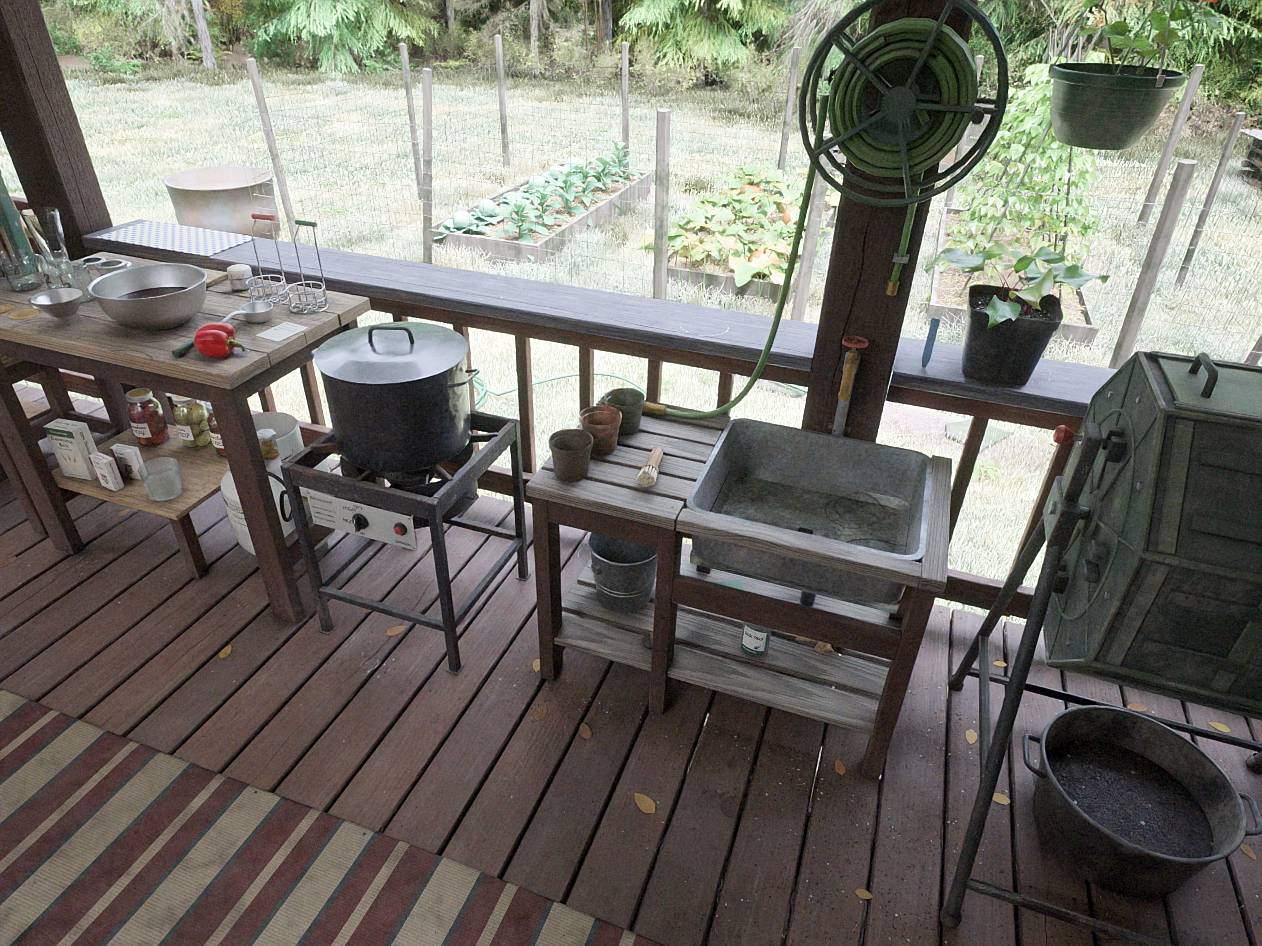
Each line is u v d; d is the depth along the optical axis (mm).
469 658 2177
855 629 1678
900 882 1678
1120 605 1201
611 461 1870
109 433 2736
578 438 1814
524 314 2178
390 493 1862
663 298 5865
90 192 2615
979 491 4550
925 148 1488
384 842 1717
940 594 2290
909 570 1557
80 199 2589
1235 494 1145
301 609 2276
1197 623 1179
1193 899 1666
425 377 1800
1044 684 2150
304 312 2113
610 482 1796
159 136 12087
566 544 2608
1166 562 1141
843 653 2040
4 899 1600
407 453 1888
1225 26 14118
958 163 1575
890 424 5149
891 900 1646
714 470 1914
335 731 1965
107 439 2730
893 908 1632
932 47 1417
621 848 1726
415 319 6448
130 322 1927
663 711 2025
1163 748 1799
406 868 1670
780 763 1918
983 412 1977
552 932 1568
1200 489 1157
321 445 2018
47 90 2427
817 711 1862
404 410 1825
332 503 1945
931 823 1795
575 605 2145
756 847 1735
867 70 1442
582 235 8096
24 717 1971
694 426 2015
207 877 1645
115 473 2350
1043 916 1627
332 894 1621
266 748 1919
